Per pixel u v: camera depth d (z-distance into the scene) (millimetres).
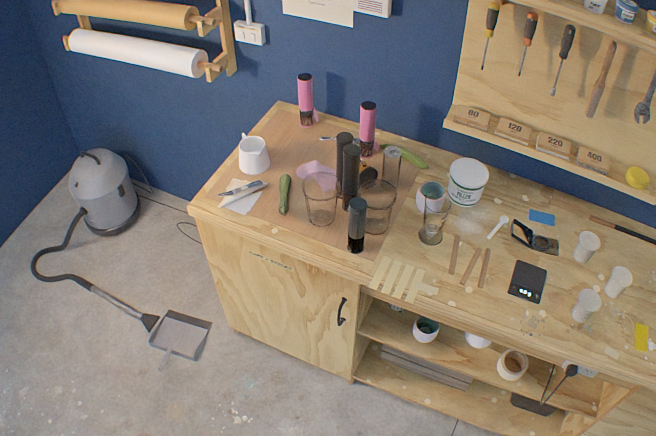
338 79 1794
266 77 1943
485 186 1684
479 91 1523
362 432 2033
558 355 1303
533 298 1378
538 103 1445
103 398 2123
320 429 2047
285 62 1846
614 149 1406
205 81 2112
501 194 1660
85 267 2602
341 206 1634
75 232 2761
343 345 1872
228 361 2259
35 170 2802
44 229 2781
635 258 1469
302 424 2064
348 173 1491
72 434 1996
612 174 1398
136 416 2074
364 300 1697
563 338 1306
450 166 1747
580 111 1384
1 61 2271
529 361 1676
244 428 2052
